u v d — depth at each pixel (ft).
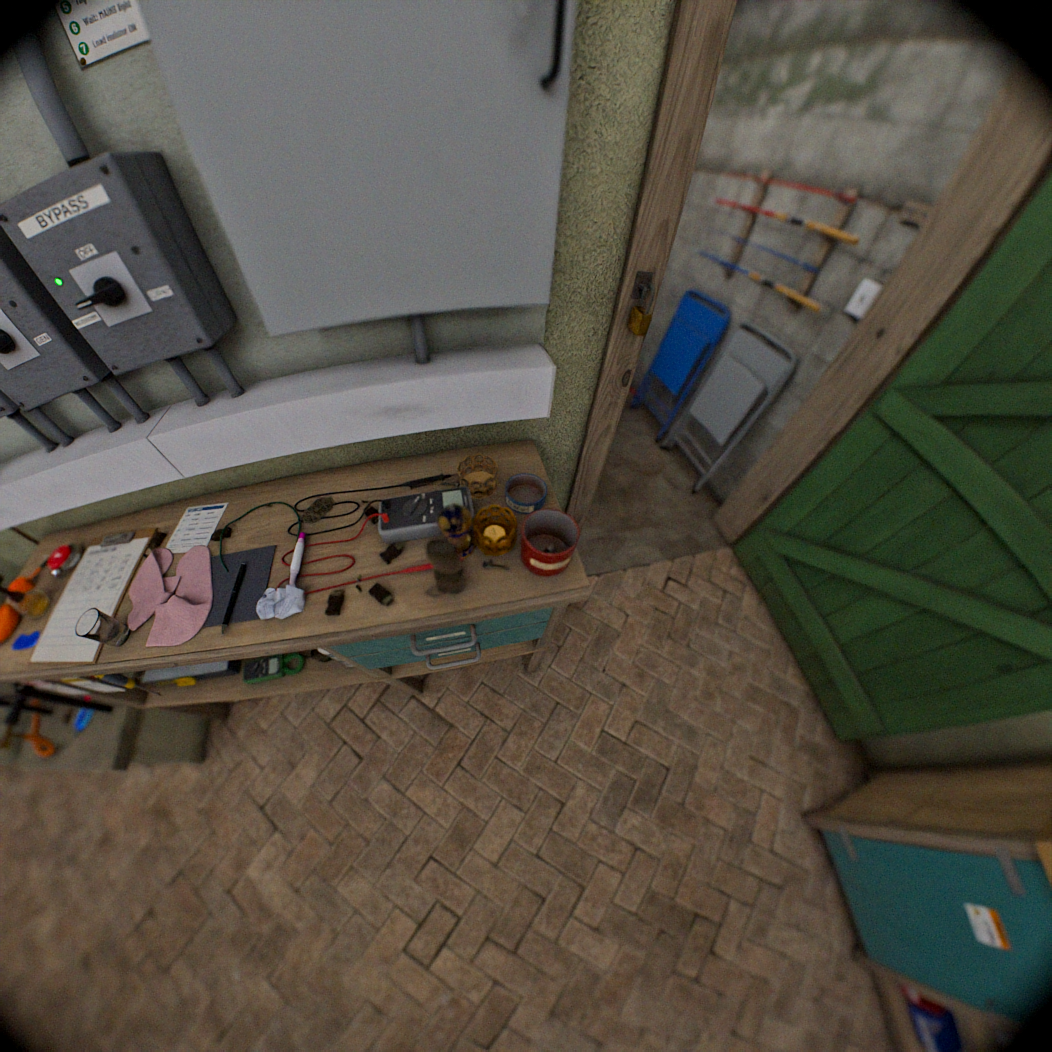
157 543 1.772
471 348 1.682
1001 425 1.579
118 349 0.924
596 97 0.867
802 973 2.001
